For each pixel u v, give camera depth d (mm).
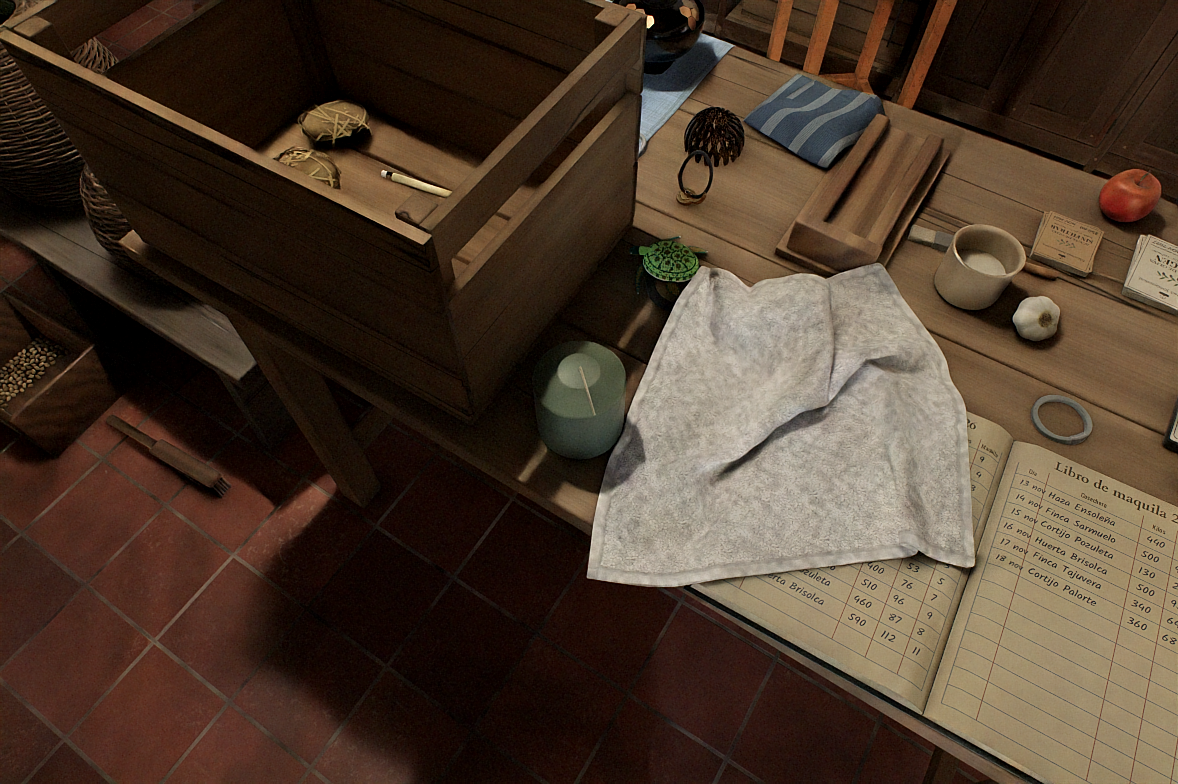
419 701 1388
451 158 1003
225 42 907
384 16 904
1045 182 989
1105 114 1965
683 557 710
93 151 799
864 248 850
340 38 978
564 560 1529
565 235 787
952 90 2136
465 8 825
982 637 666
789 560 695
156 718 1375
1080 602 682
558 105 650
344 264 675
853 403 784
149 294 1387
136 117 676
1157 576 695
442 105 967
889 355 801
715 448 770
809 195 979
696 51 1139
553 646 1439
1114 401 812
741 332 813
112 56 1434
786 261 920
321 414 1302
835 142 992
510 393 821
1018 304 882
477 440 791
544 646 1439
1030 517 725
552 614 1471
